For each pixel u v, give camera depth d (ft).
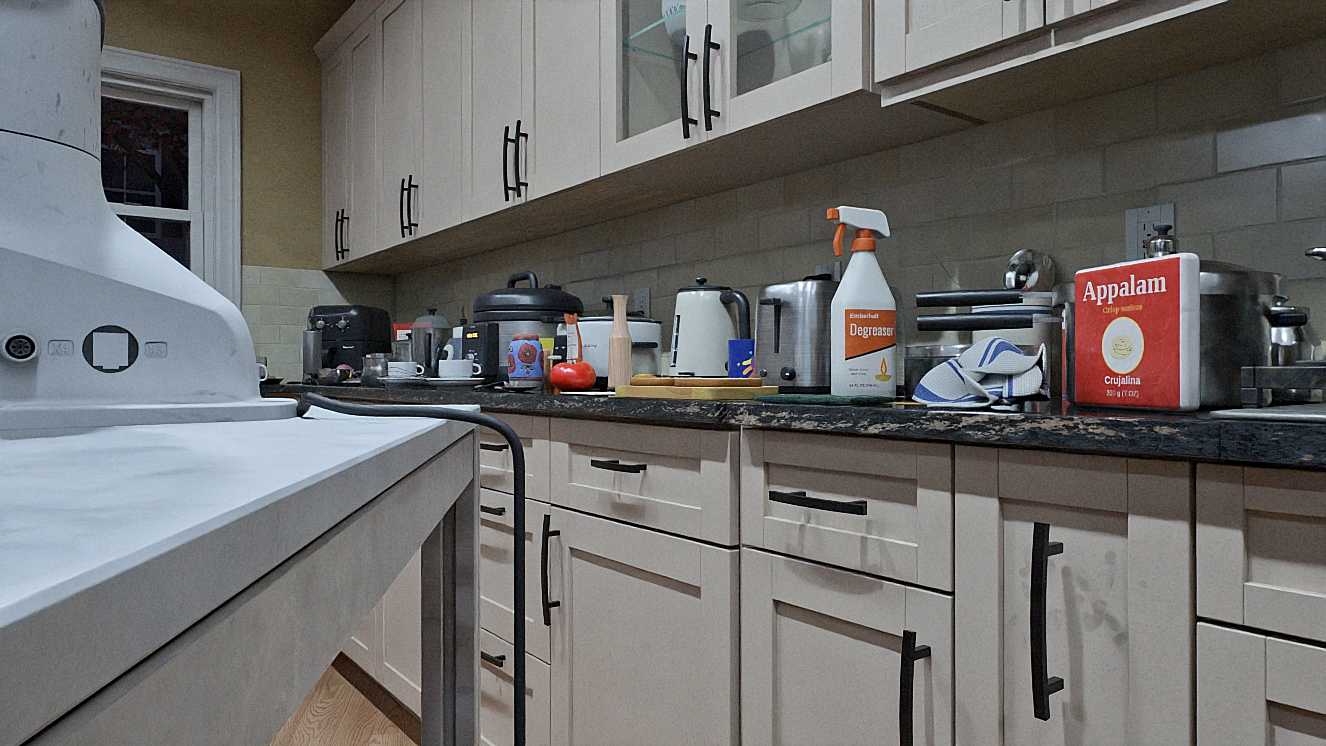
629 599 4.547
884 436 3.262
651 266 7.680
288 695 0.627
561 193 6.991
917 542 3.066
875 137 5.330
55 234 1.360
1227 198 4.035
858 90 4.451
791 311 4.607
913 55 4.173
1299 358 3.527
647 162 5.967
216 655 0.493
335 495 0.737
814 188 6.115
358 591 0.853
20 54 1.350
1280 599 2.187
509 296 7.305
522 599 1.535
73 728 0.348
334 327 11.012
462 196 8.370
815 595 3.457
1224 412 2.337
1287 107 3.844
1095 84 4.354
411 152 9.443
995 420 2.731
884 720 3.219
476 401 5.798
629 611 4.547
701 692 4.030
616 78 6.240
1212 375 3.007
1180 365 2.607
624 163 6.149
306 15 12.084
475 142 8.194
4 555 0.383
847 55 4.502
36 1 1.370
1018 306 4.440
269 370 11.770
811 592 3.474
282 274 11.872
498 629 5.722
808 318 4.542
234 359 1.513
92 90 1.485
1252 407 2.525
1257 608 2.227
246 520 0.523
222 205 11.396
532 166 7.239
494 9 7.867
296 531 0.625
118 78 10.794
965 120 4.977
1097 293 2.947
